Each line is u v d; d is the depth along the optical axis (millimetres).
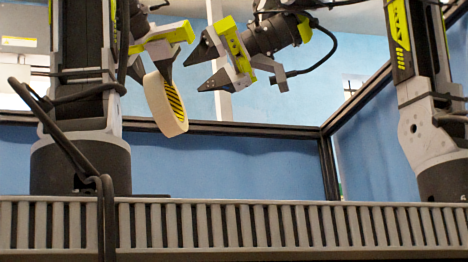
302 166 1885
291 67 4337
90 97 700
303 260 630
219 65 2298
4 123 1639
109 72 712
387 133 1668
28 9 3792
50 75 707
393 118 1661
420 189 818
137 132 1766
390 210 634
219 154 1819
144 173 1725
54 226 529
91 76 762
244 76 1231
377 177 1711
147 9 1108
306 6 1151
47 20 3801
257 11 1245
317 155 1926
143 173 1724
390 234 625
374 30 4603
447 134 807
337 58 4480
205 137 1829
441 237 640
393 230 627
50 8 756
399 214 636
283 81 1141
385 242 619
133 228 552
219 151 1823
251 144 1877
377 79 1639
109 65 726
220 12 2389
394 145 1645
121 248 538
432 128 824
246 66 1184
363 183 1770
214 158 1811
